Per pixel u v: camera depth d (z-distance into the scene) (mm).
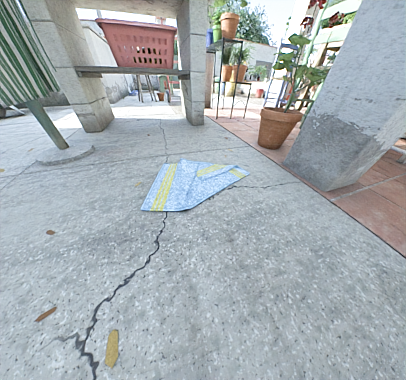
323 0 399
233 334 200
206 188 470
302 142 535
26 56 408
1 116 1203
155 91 4444
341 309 225
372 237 345
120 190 449
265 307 227
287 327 207
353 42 327
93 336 188
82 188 449
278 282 258
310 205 433
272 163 653
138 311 216
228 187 488
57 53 616
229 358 180
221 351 185
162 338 193
